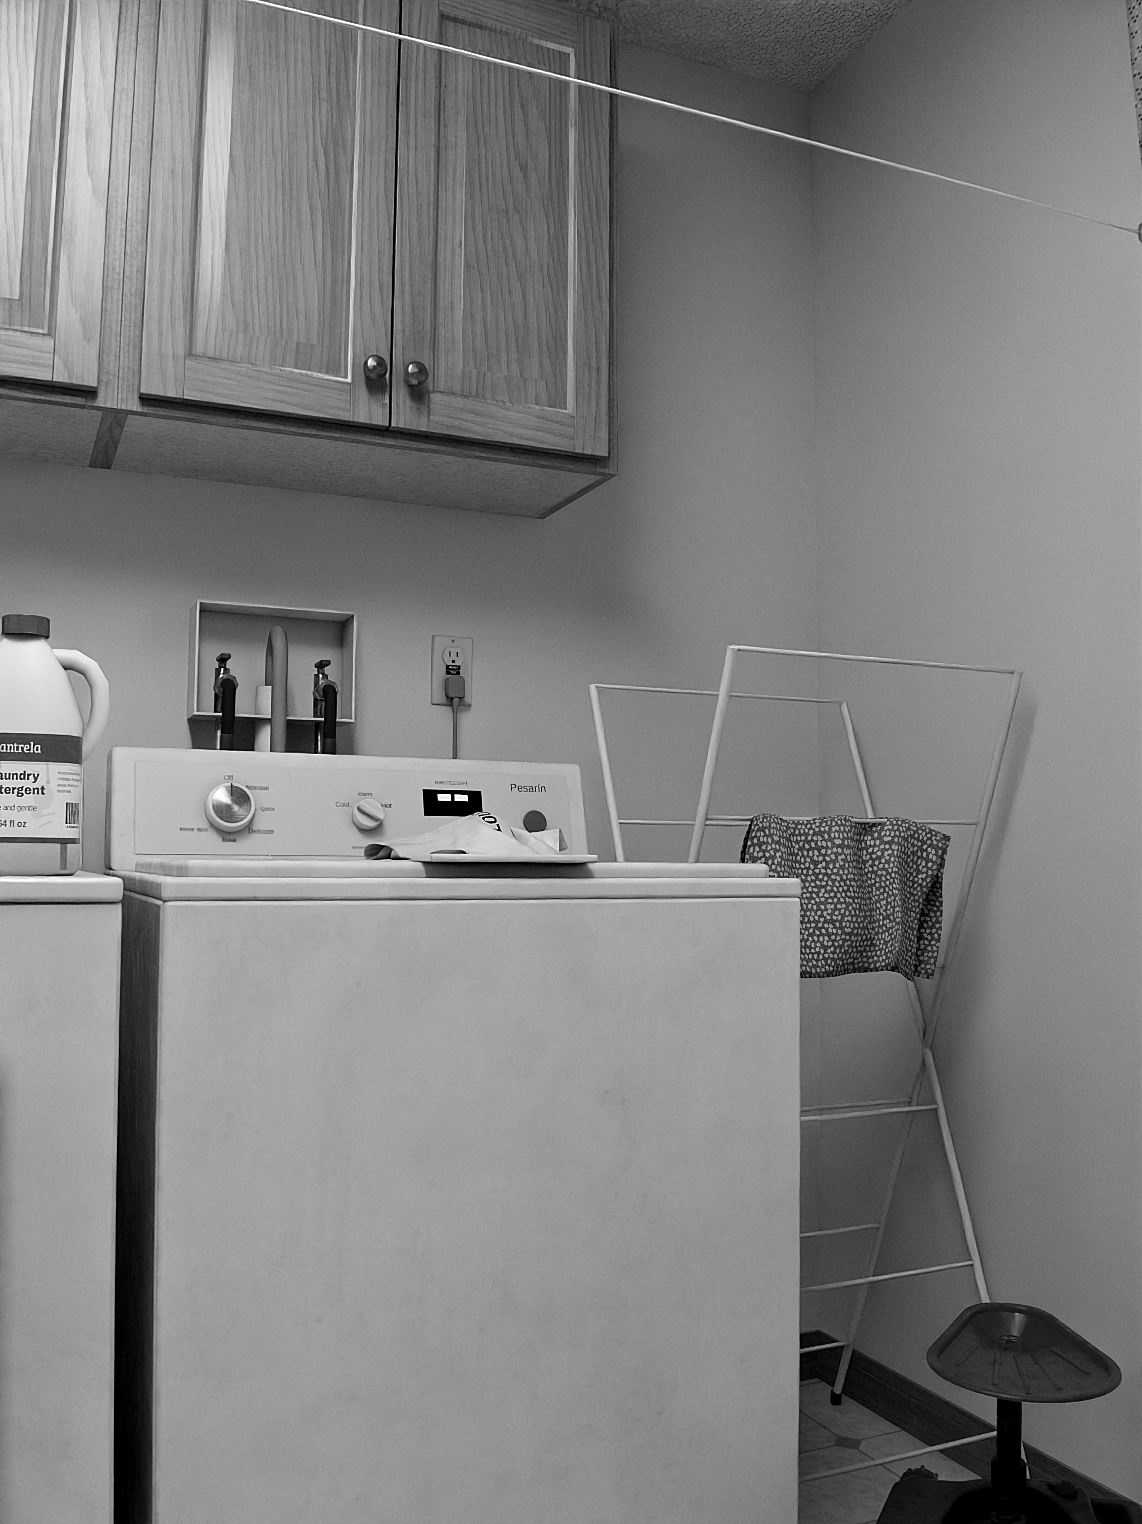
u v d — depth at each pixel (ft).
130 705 6.383
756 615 7.877
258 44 5.806
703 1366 4.497
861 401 7.706
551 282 6.335
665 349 7.743
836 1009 7.723
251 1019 3.956
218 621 6.569
